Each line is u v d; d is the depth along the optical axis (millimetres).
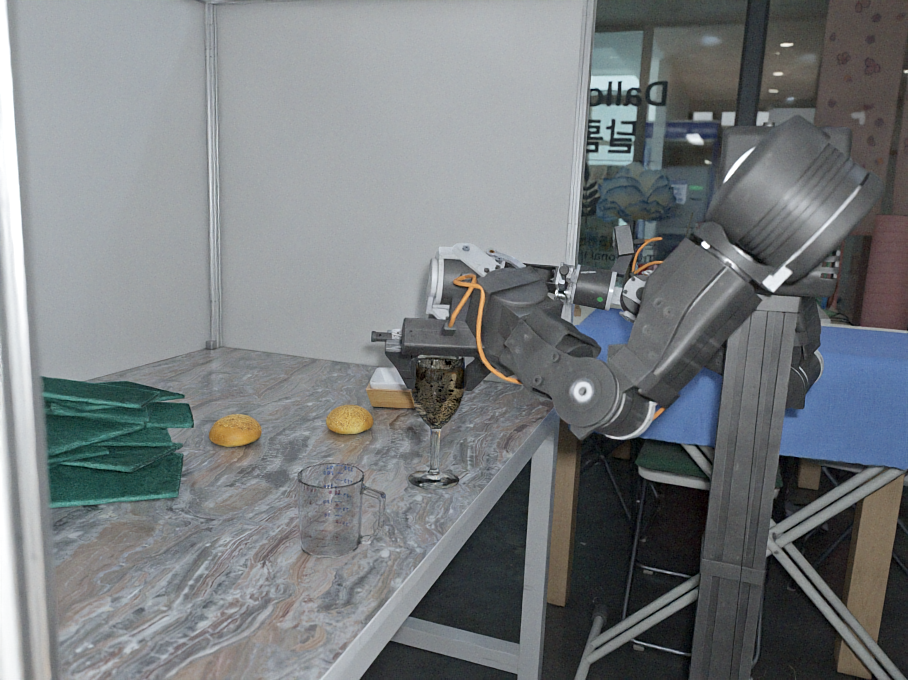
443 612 2074
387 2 1454
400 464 1020
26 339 290
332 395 1352
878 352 1412
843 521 2801
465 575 2283
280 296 1651
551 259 1423
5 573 292
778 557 1601
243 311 1692
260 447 1063
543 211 1414
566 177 1388
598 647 1941
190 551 752
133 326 1480
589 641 1910
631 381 588
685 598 1718
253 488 917
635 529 2111
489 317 690
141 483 889
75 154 1307
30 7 1195
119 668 566
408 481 960
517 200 1428
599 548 2499
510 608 2109
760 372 725
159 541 770
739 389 743
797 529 1604
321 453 1049
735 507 755
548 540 1478
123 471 860
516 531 2600
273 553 755
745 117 4147
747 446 741
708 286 577
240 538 784
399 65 1466
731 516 758
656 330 586
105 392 973
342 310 1601
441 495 920
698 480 1938
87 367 1381
